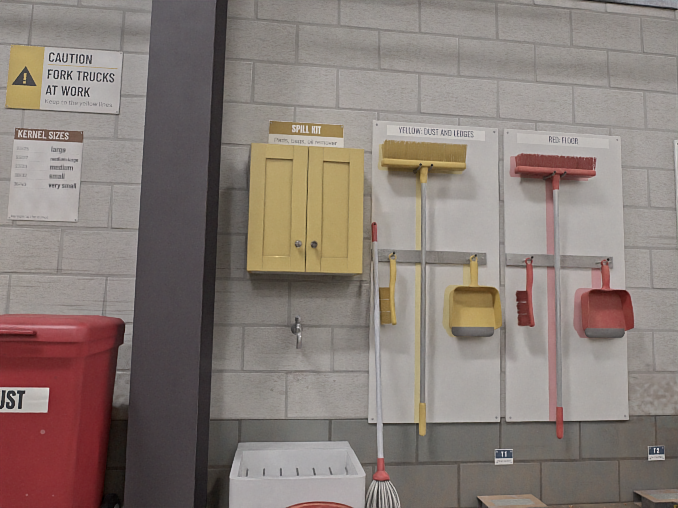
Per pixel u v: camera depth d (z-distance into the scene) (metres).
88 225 2.382
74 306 2.343
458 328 2.476
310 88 2.569
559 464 2.550
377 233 2.532
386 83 2.619
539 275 2.614
